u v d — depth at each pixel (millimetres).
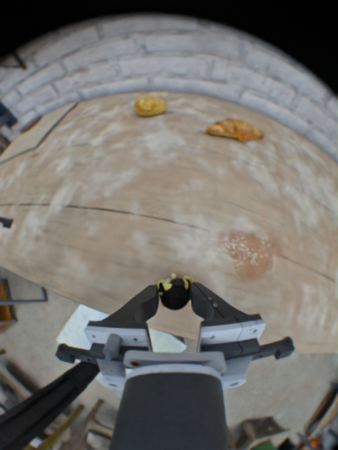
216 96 259
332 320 153
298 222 193
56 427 796
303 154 202
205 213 219
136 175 244
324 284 170
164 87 278
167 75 222
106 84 274
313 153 195
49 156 295
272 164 213
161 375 58
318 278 174
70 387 248
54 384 225
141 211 233
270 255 197
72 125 309
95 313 620
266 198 208
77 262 237
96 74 220
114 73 223
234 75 145
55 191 267
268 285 193
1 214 296
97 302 224
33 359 1134
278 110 187
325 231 178
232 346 80
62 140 299
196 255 214
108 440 635
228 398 872
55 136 312
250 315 83
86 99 347
